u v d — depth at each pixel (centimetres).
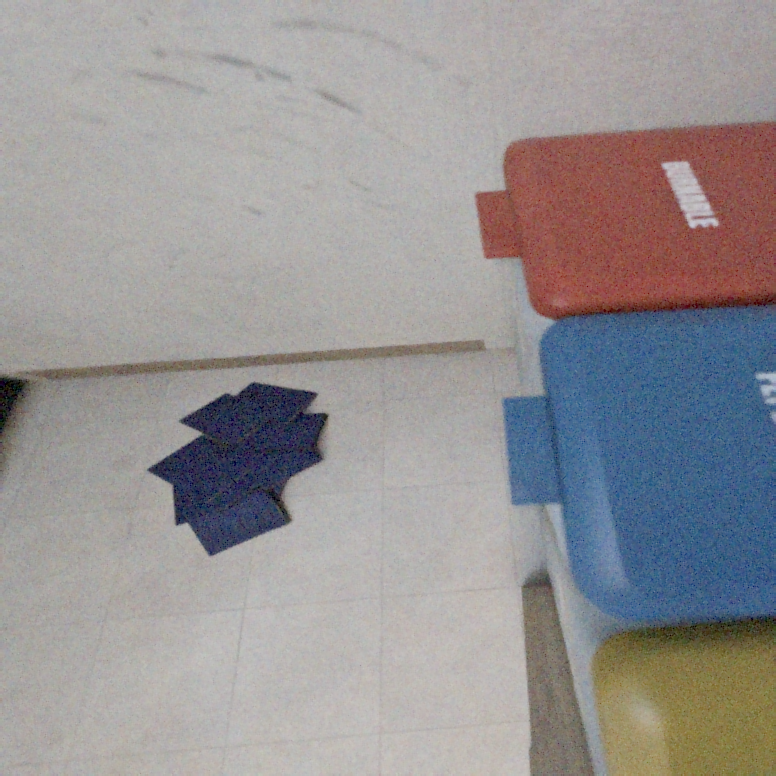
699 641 12.8
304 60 18.3
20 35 16.4
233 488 56.8
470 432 64.3
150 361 63.4
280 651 52.1
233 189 26.3
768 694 11.3
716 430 14.4
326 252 34.9
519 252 19.5
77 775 47.1
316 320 51.0
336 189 27.0
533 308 19.5
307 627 53.2
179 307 44.0
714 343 15.9
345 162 24.6
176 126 21.2
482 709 49.3
